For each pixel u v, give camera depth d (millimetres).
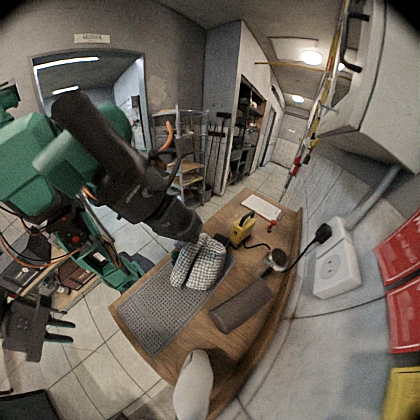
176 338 211
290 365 85
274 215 542
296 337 125
